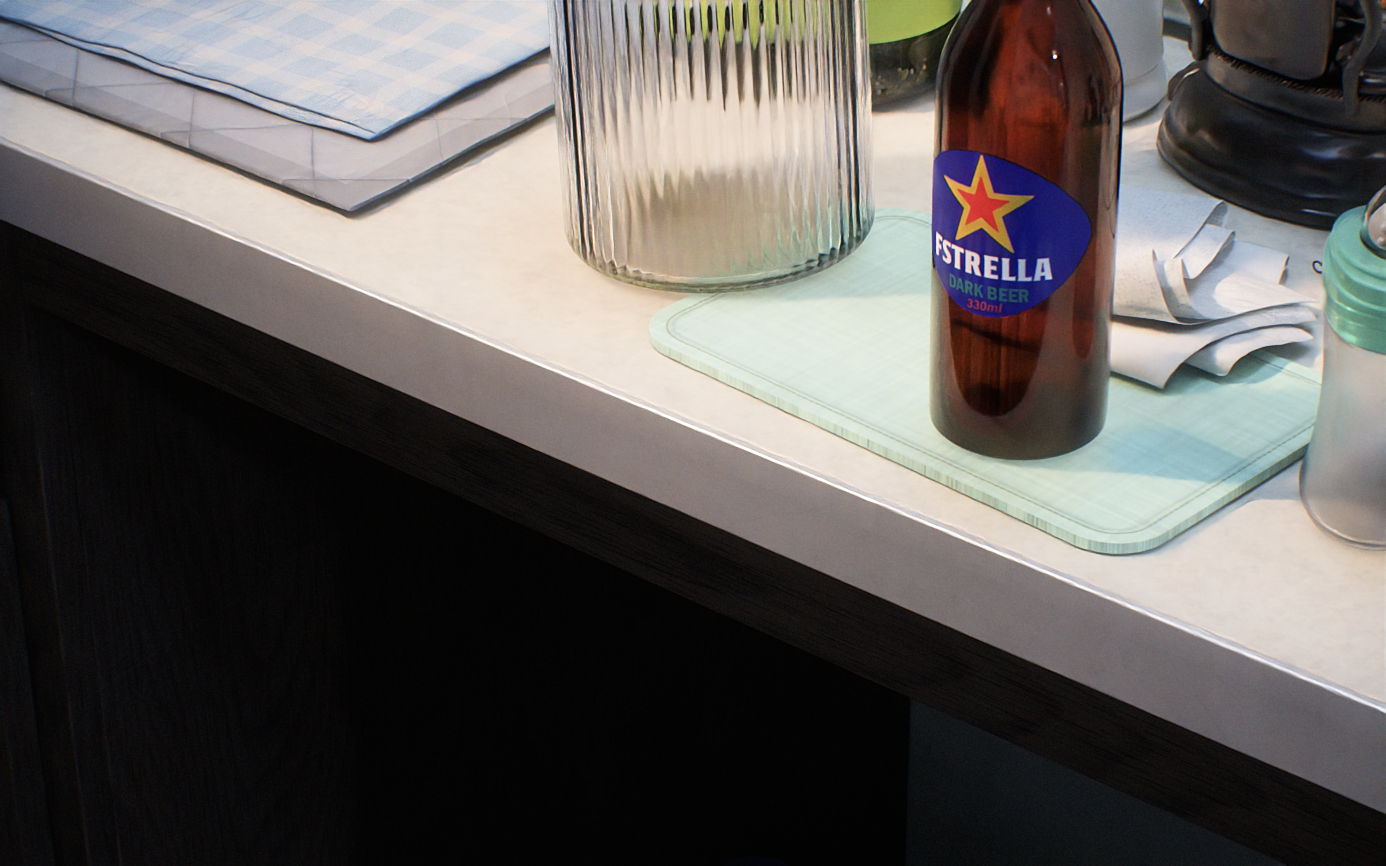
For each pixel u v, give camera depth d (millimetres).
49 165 1368
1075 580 1099
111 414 1547
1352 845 1112
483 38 1438
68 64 1434
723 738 2026
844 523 1154
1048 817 2142
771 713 2058
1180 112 1352
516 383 1235
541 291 1270
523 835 1900
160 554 1601
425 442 1339
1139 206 1283
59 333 1507
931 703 1213
